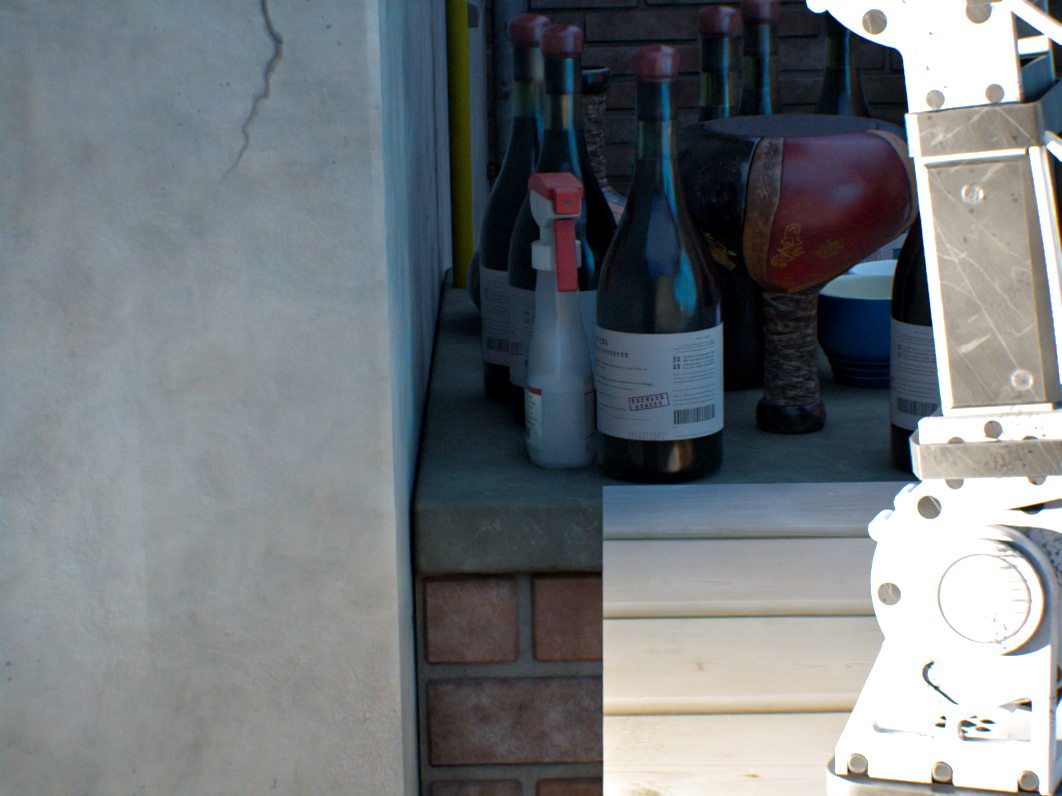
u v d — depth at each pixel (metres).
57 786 1.777
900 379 1.971
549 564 1.940
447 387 2.274
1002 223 0.965
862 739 1.019
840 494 1.702
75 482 1.735
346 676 1.763
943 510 0.998
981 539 0.987
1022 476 0.973
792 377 2.094
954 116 0.960
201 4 1.672
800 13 6.109
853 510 1.666
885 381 2.230
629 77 6.145
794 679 1.371
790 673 1.380
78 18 1.674
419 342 2.179
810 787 1.230
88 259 1.705
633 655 1.412
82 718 1.768
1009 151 0.964
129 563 1.746
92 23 1.674
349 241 1.704
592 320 2.102
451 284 2.704
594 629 1.966
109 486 1.735
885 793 1.016
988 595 0.989
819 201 1.984
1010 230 0.964
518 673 1.978
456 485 1.974
